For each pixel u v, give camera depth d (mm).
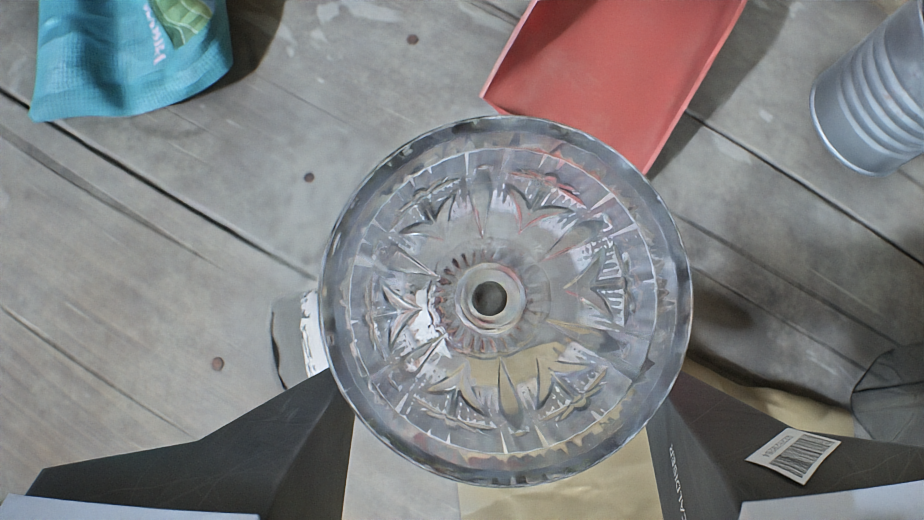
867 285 407
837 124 404
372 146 336
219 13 295
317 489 95
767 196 399
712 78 408
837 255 405
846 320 396
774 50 429
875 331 401
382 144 337
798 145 415
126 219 289
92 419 264
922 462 90
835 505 78
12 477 244
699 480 96
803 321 386
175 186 300
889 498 80
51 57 265
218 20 293
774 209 398
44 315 266
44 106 265
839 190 417
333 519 103
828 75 412
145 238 290
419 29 358
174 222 296
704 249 378
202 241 299
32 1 291
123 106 294
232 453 84
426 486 306
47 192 277
